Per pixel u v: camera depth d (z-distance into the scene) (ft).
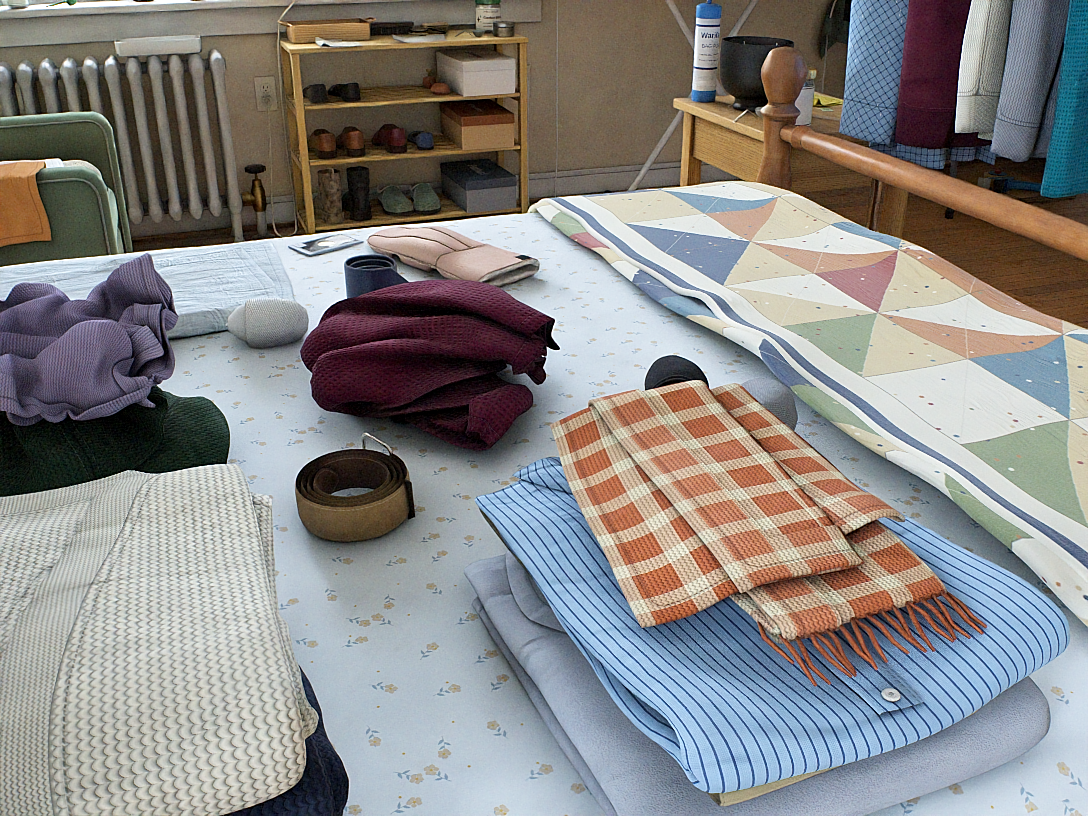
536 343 3.387
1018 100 4.751
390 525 2.814
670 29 12.956
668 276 4.536
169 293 3.108
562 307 4.373
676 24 12.955
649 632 1.984
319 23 11.344
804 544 2.060
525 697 2.265
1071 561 2.538
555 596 2.096
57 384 2.692
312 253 5.000
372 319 3.509
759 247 4.925
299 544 2.791
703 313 4.103
